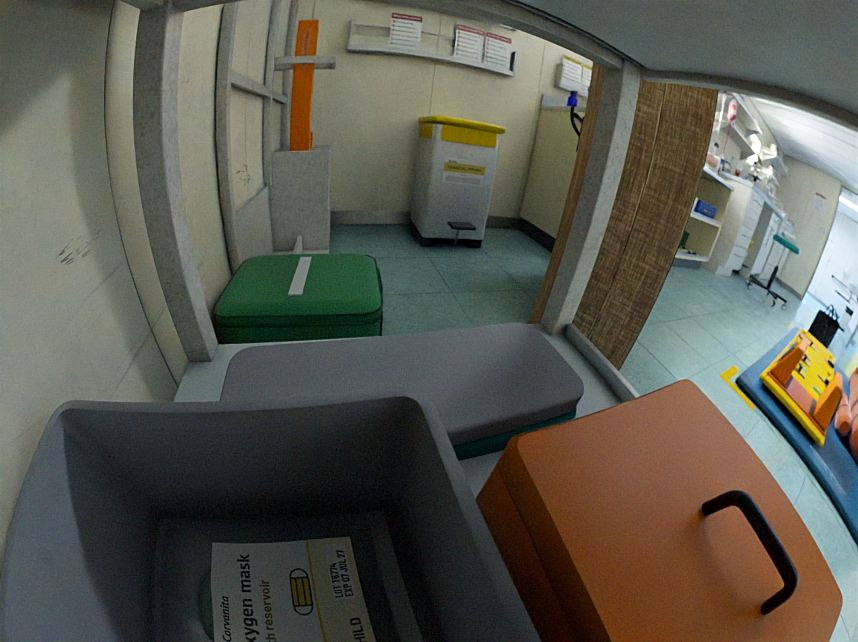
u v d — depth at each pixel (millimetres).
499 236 1669
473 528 112
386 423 186
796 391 572
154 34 141
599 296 672
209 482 172
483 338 384
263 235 938
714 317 1192
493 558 100
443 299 1009
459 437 271
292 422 163
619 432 202
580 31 236
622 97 301
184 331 326
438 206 1281
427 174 1227
